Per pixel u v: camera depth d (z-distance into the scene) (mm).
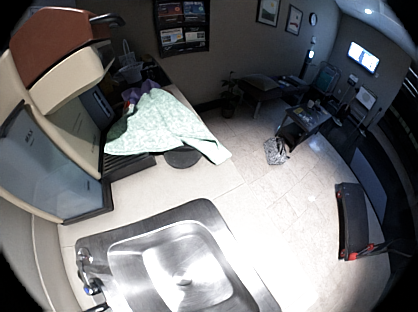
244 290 179
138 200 260
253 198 271
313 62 2043
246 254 198
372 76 1106
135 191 272
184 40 991
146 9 585
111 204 234
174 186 286
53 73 62
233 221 241
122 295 112
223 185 290
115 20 77
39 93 58
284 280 149
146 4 542
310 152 1481
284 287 137
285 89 1611
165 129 331
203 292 224
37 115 72
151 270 256
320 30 1277
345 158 1417
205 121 1766
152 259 280
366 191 1005
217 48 1217
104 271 138
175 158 310
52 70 58
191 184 290
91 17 53
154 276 244
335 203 1022
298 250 797
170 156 313
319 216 969
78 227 189
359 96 1751
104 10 388
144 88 477
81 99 243
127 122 299
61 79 76
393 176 1005
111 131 285
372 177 1132
